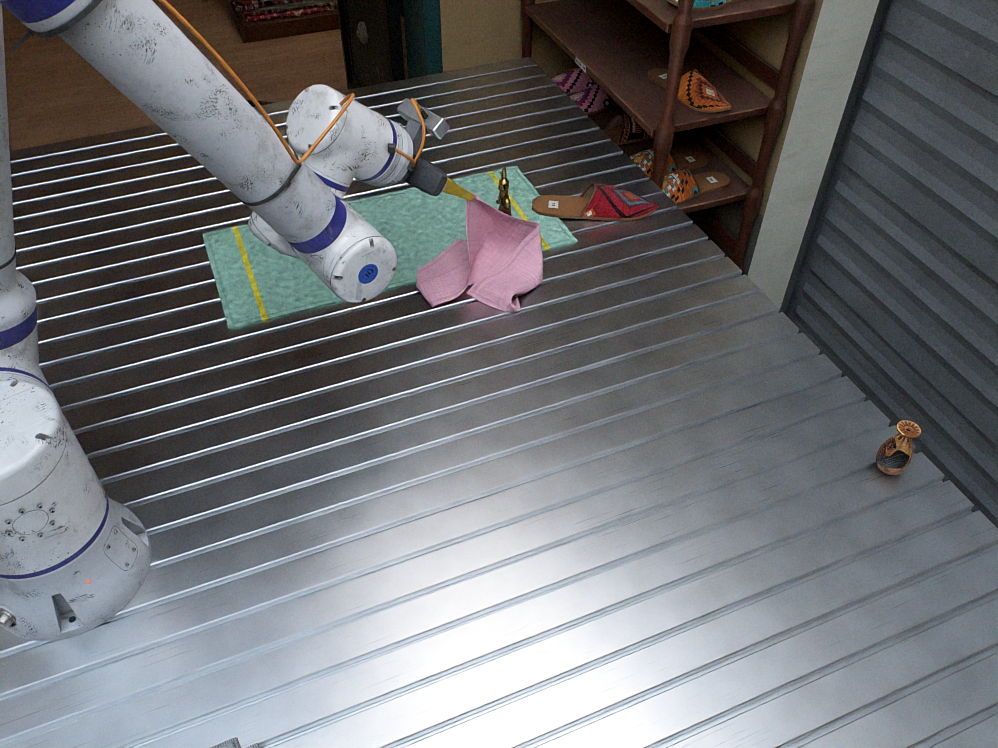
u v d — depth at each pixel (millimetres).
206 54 3932
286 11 4023
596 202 1656
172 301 1495
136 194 1735
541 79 2106
